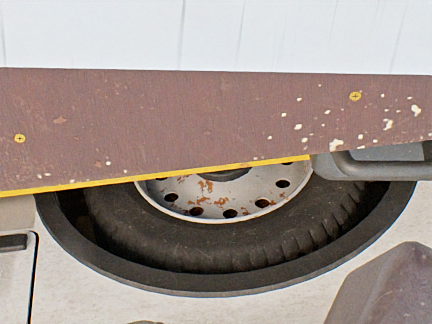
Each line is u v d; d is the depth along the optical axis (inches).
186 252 71.51
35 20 19.39
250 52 20.11
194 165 22.90
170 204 78.66
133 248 73.59
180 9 19.36
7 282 69.87
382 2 19.44
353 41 20.03
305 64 20.37
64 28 19.54
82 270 70.04
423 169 48.35
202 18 19.52
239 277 66.76
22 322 66.59
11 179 22.96
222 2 19.29
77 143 22.31
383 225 69.07
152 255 72.51
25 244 72.43
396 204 70.72
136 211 75.87
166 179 81.23
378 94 21.73
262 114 21.97
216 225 73.64
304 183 76.17
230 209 78.88
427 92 21.74
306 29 19.79
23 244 72.31
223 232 72.65
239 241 71.54
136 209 76.07
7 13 19.26
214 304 65.76
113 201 77.13
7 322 66.77
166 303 66.41
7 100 21.42
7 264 71.44
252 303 65.38
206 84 21.35
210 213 77.08
